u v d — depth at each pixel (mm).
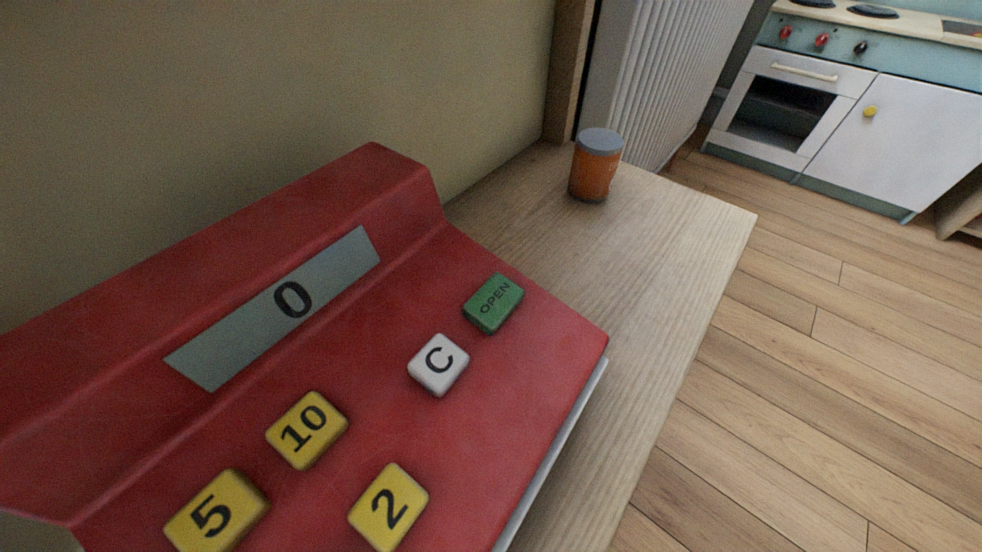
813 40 1153
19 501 117
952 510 709
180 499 139
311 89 230
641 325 306
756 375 887
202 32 176
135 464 139
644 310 317
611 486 226
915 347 953
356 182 203
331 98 243
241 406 160
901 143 1159
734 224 398
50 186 161
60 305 143
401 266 217
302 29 210
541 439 176
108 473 134
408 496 145
